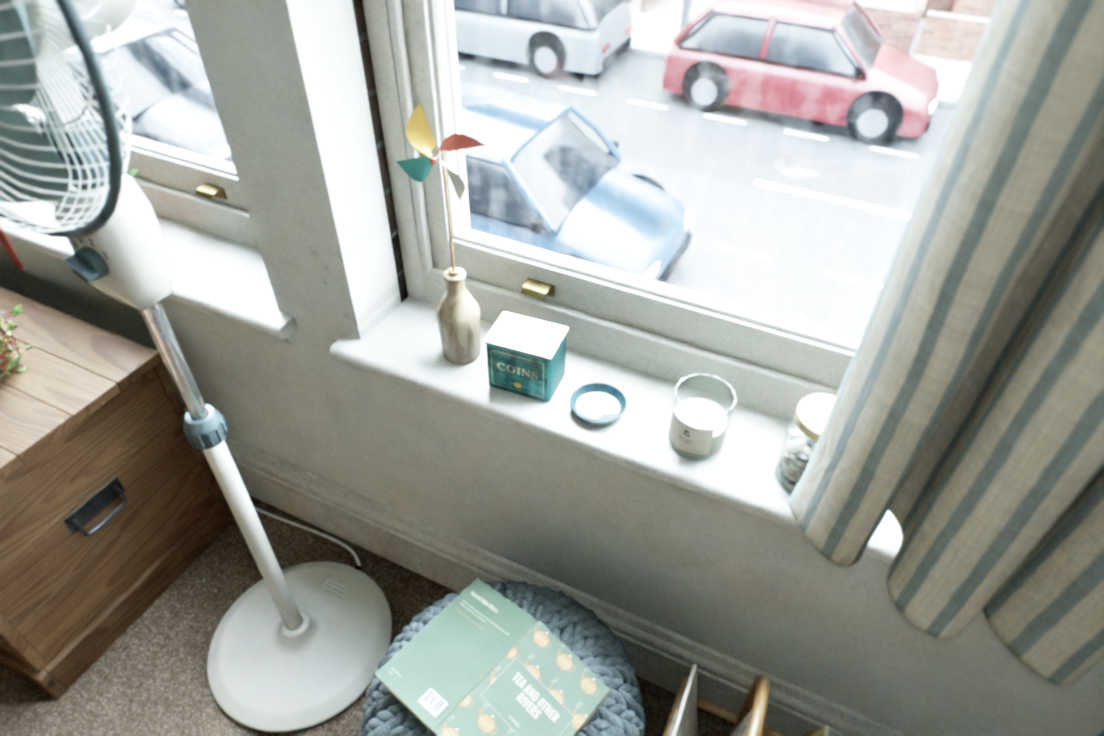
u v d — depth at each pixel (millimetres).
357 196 1033
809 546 979
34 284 1563
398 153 1052
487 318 1182
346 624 1412
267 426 1482
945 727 1089
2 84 562
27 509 1176
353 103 966
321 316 1159
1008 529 584
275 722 1289
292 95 898
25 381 1247
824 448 727
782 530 984
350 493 1487
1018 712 996
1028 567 653
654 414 1033
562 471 1125
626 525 1137
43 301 1596
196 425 979
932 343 554
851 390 667
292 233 1064
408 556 1508
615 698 1045
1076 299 481
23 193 697
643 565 1183
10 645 1235
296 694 1314
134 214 772
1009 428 550
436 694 988
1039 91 422
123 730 1297
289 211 1036
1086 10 387
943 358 553
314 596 1455
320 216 1013
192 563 1553
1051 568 624
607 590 1281
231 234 1355
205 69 938
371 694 1091
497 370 1041
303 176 979
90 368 1273
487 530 1340
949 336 540
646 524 1112
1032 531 577
